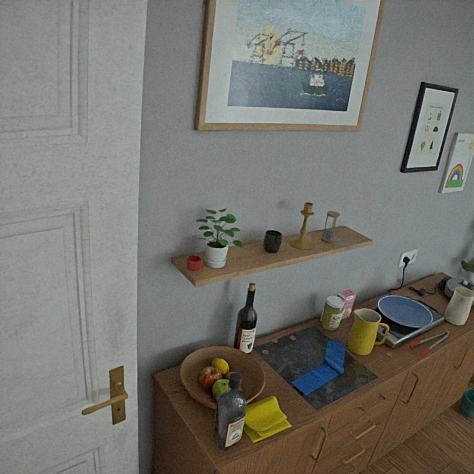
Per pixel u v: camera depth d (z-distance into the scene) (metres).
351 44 1.355
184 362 1.421
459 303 1.898
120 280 0.973
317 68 1.318
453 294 1.945
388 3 1.389
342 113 1.464
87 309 0.951
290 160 1.438
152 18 0.987
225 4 1.059
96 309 0.962
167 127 1.137
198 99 1.145
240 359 1.500
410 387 1.768
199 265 1.263
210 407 1.300
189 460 1.333
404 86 1.617
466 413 2.510
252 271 1.323
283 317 1.786
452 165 2.056
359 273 1.982
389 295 2.010
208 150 1.240
